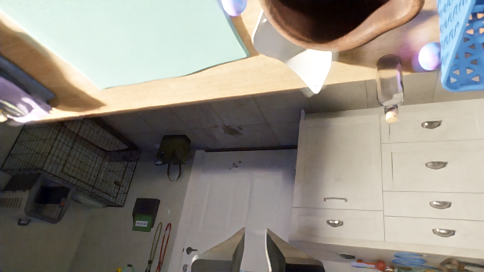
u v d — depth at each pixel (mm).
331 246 1778
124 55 579
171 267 2726
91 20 514
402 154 1824
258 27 424
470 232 1524
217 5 444
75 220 3288
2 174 2684
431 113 1856
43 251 2974
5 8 524
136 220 3100
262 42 459
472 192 1595
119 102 744
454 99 1905
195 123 2722
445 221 1584
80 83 699
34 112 741
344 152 1974
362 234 1711
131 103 739
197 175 3072
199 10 458
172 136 2973
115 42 552
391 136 1890
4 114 736
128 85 663
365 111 2123
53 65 655
